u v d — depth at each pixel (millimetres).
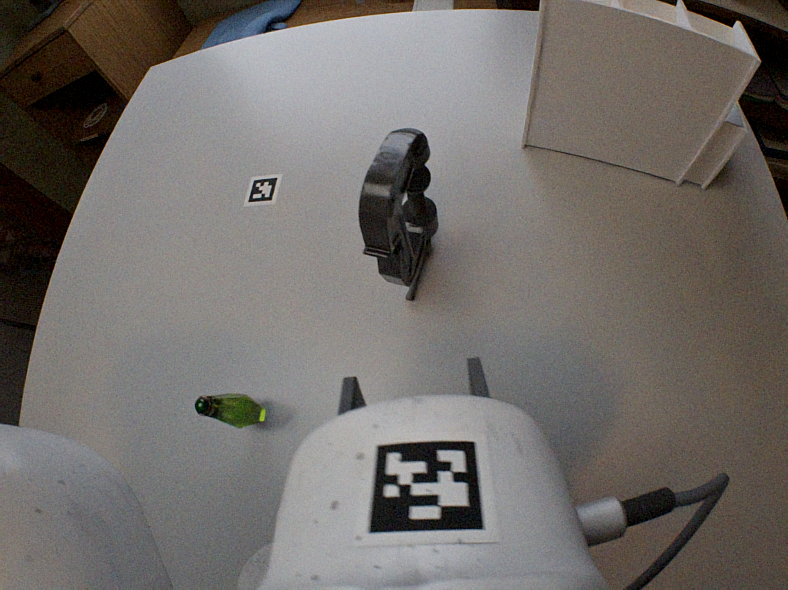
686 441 262
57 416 372
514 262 344
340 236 383
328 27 524
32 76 630
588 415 288
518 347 318
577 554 58
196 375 358
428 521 63
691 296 302
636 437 274
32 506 63
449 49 459
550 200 359
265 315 367
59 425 367
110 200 477
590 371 300
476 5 733
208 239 412
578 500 266
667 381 283
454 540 59
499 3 874
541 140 368
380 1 792
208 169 452
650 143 311
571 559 56
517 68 429
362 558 59
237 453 325
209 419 340
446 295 344
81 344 400
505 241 352
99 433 354
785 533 201
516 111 404
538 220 354
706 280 304
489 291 339
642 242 329
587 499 265
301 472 86
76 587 59
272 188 420
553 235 346
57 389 385
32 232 990
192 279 398
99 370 382
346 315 353
